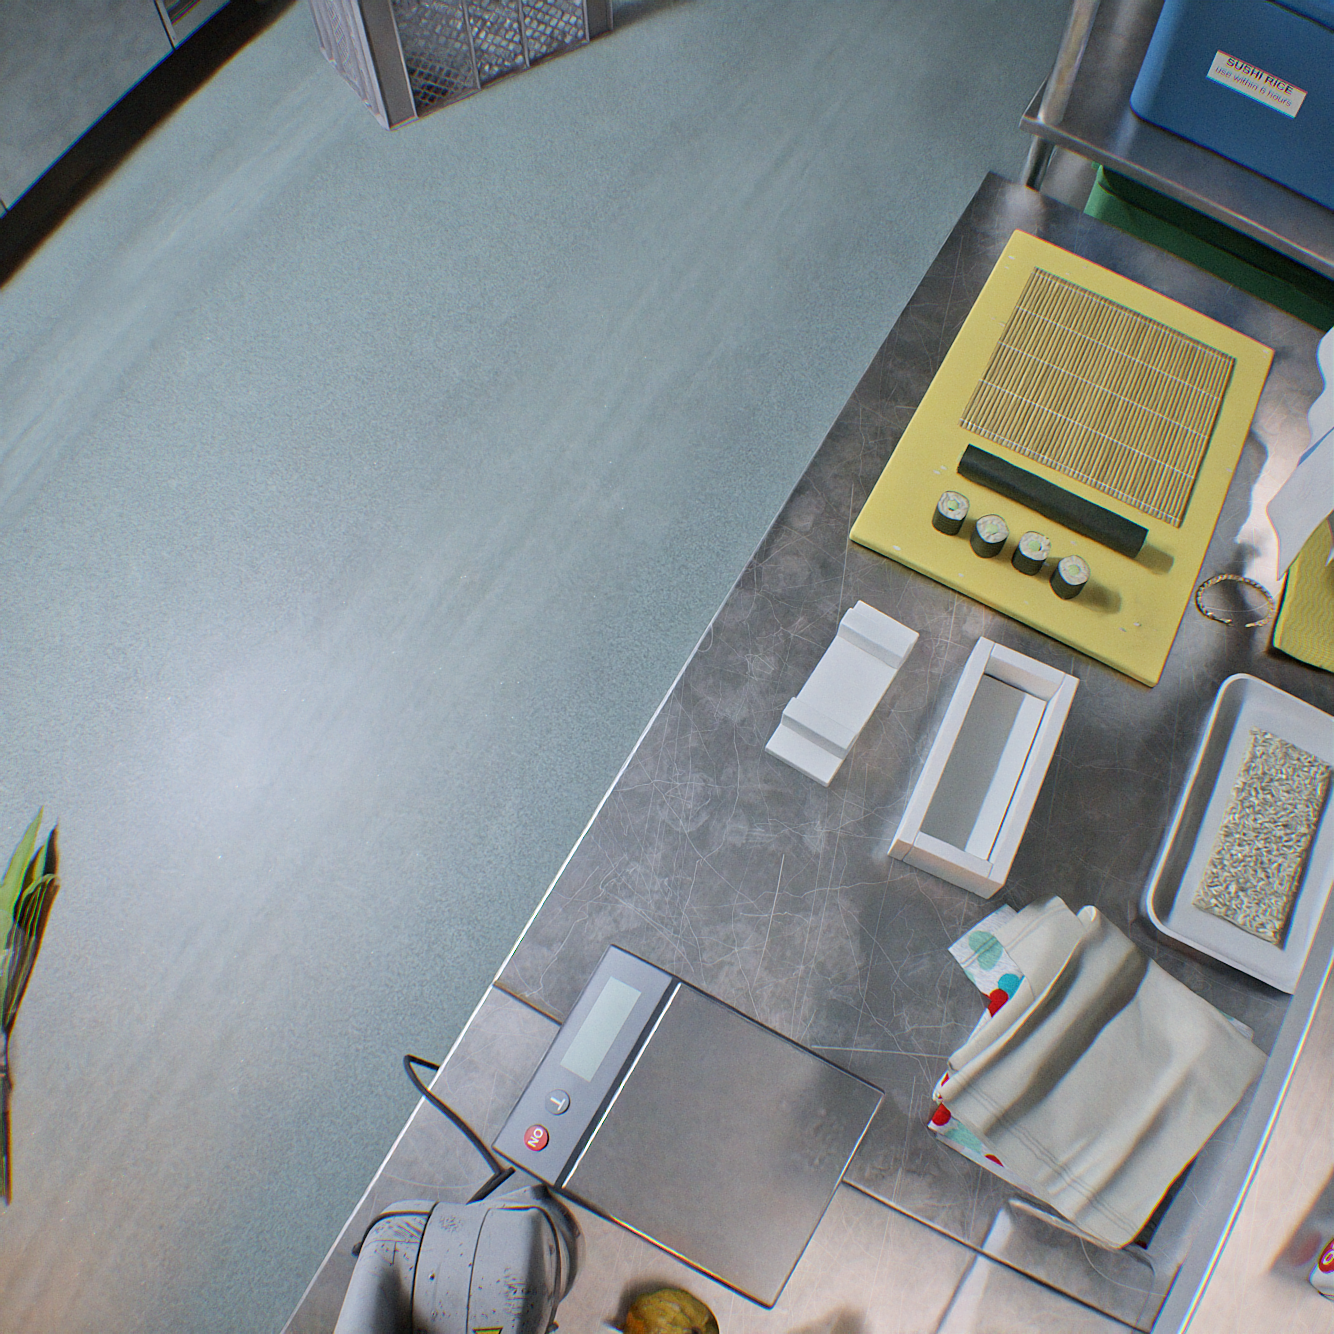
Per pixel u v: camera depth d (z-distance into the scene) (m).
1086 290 1.235
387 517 2.106
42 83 2.126
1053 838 1.032
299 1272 1.648
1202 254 1.428
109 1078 1.743
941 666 1.090
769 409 2.197
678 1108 0.886
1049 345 1.205
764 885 1.015
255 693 1.981
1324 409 1.075
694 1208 0.859
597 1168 0.869
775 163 2.432
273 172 2.424
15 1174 1.681
